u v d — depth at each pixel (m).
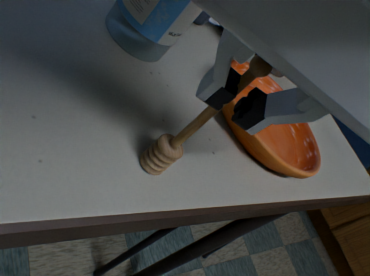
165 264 0.838
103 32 0.278
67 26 0.250
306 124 0.411
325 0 0.104
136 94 0.260
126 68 0.270
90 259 0.932
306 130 0.407
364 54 0.114
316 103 0.146
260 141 0.297
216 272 1.219
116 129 0.223
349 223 1.709
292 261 1.580
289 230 1.720
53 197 0.166
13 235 0.150
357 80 0.123
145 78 0.281
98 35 0.271
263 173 0.323
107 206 0.184
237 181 0.285
